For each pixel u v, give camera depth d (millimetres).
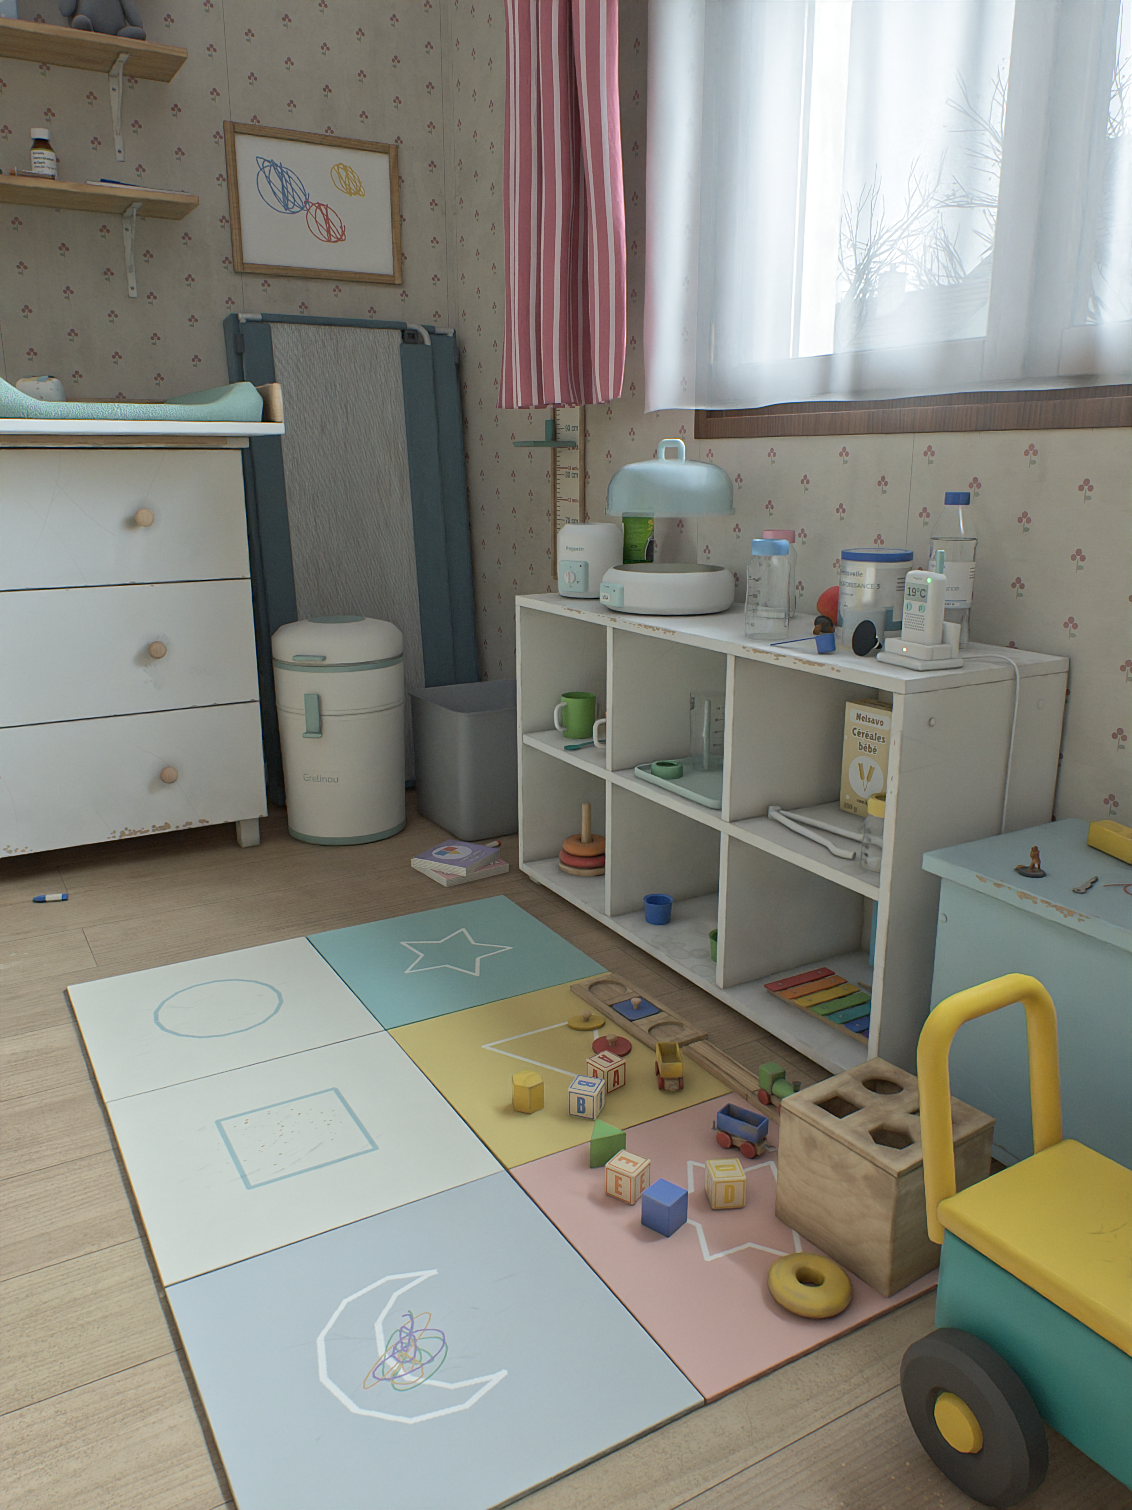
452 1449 970
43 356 2489
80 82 2413
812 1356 1080
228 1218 1266
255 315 2595
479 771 2498
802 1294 1119
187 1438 991
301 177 2667
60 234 2455
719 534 2101
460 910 2131
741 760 1664
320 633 2404
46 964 1925
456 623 2958
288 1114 1467
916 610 1407
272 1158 1375
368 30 2679
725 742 1659
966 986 1338
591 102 1867
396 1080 1547
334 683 2408
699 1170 1350
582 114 1885
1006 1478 884
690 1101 1495
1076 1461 966
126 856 2449
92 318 2521
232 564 2320
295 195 2670
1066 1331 875
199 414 2026
